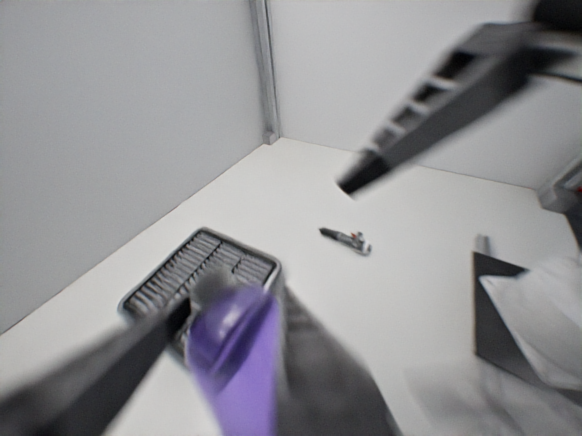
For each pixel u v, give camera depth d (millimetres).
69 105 318
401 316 316
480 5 370
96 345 83
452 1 383
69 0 286
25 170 302
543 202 452
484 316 286
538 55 73
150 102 409
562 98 389
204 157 561
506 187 507
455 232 421
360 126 613
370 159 99
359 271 374
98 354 78
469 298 329
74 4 291
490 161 506
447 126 90
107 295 373
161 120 437
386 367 274
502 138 468
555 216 434
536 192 487
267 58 589
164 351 100
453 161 546
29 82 280
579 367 223
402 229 436
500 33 75
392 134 94
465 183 528
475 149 506
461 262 373
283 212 496
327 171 607
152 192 471
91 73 326
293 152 701
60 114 313
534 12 73
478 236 393
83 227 383
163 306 111
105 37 327
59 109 310
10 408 62
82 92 325
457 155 533
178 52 422
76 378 66
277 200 529
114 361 73
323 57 549
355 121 612
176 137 476
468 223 436
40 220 332
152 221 494
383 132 102
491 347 261
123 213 433
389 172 105
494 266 337
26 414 53
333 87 583
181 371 285
